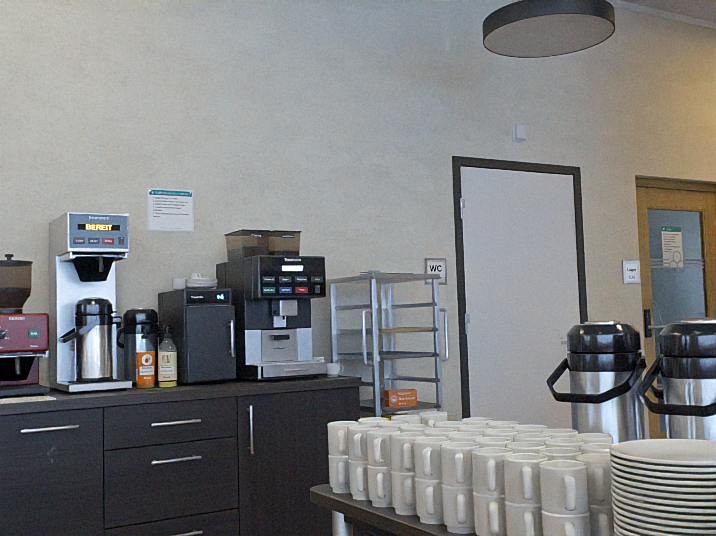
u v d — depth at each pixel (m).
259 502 3.508
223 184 4.171
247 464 3.493
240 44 4.274
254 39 4.317
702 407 1.594
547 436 1.712
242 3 4.297
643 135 5.776
